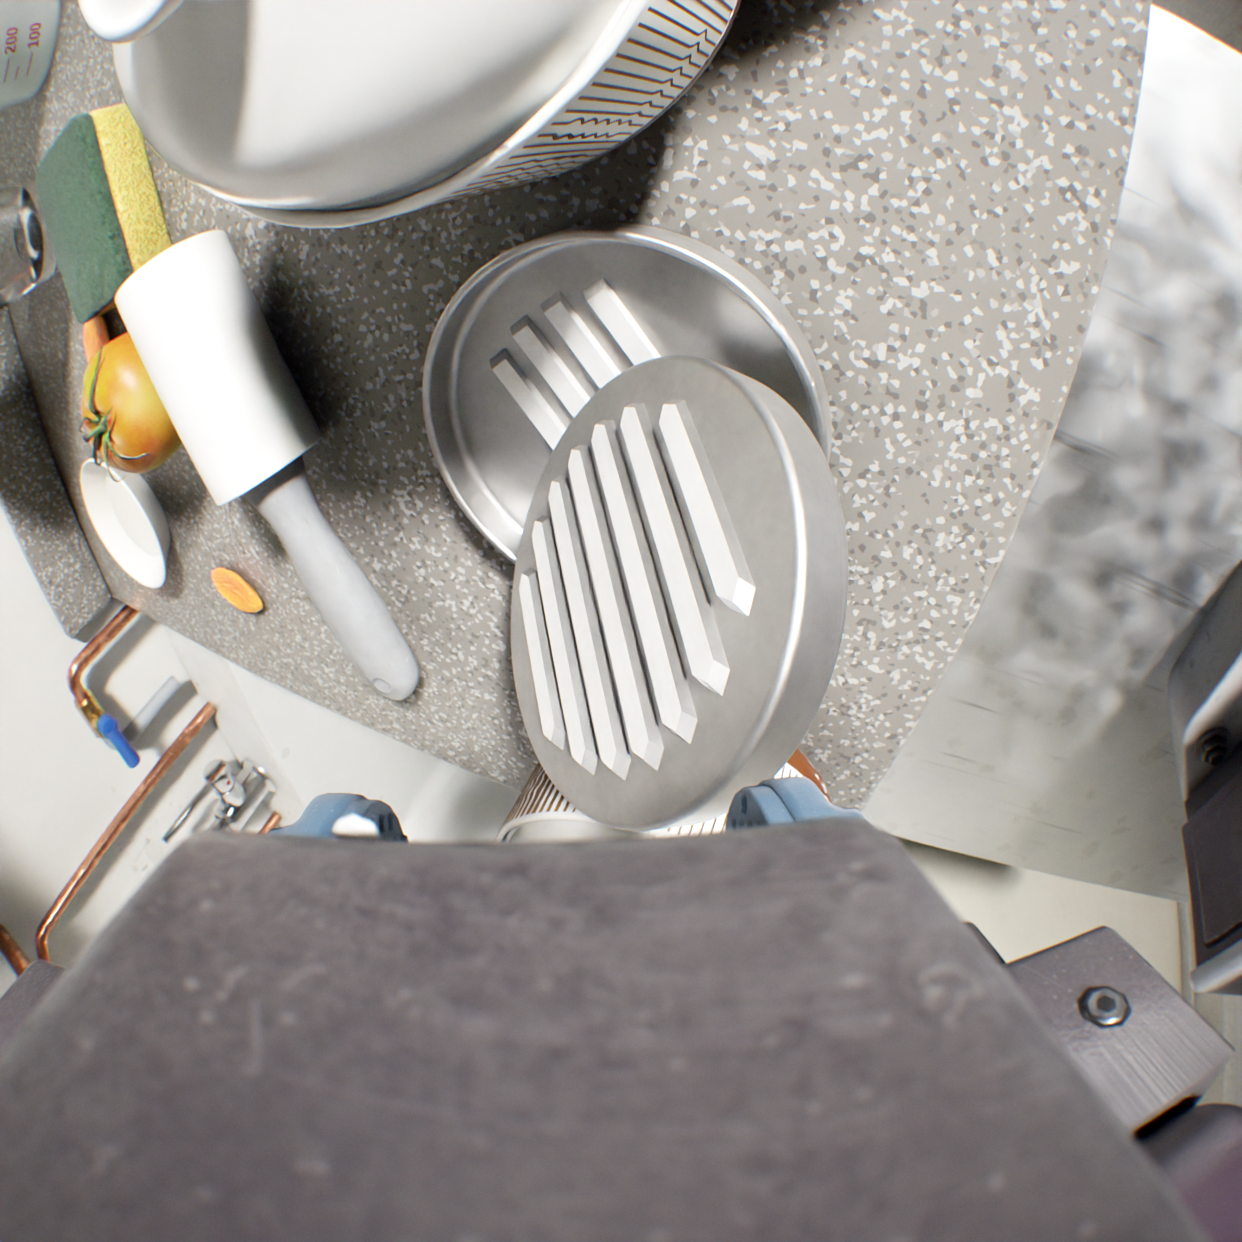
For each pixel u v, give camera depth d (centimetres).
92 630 46.6
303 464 23.7
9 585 36.1
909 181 11.9
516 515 23.2
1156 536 23.8
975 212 11.7
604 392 17.0
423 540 26.5
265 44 5.2
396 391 21.9
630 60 7.0
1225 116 10.2
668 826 13.7
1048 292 12.1
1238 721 22.4
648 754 13.8
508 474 22.1
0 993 34.6
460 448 21.9
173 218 19.3
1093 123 8.5
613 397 16.6
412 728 37.1
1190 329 17.2
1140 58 6.6
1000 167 10.6
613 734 14.8
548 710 17.3
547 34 5.8
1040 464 15.2
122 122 15.2
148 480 32.3
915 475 17.2
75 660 42.5
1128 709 30.3
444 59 5.8
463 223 16.8
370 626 26.4
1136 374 19.9
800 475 11.5
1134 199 15.2
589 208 15.4
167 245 19.9
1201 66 9.4
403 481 24.7
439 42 5.5
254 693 57.3
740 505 12.4
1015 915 97.4
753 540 12.1
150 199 18.2
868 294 14.4
